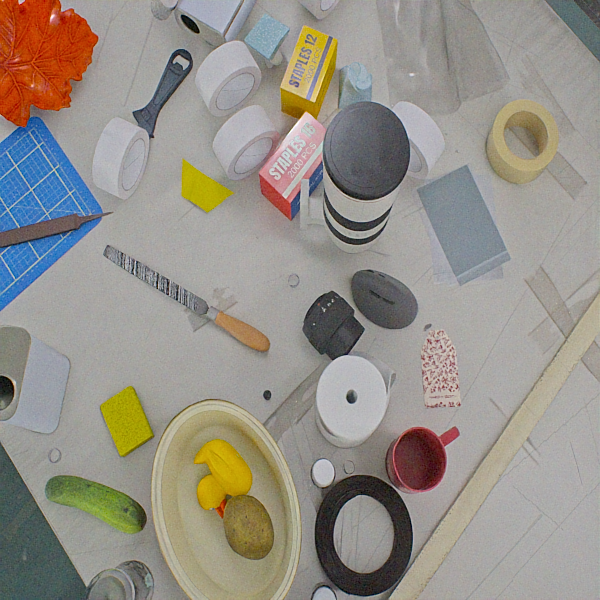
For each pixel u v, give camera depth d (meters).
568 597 1.071
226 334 1.168
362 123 0.934
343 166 0.921
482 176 1.223
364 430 0.996
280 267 1.192
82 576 1.088
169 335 1.169
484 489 1.096
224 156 1.151
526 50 1.275
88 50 1.258
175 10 1.254
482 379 1.146
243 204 1.218
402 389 1.144
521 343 1.158
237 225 1.209
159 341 1.167
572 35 1.281
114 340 1.168
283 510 1.096
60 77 1.261
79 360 1.162
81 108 1.262
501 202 1.212
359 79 1.221
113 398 1.122
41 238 1.204
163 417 1.139
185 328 1.171
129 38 1.291
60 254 1.199
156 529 1.009
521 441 1.111
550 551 1.086
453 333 1.163
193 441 1.123
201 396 1.146
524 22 1.288
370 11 1.297
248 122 1.135
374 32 1.287
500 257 1.191
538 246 1.194
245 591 1.072
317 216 1.119
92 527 1.103
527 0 1.298
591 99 1.252
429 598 1.074
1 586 1.771
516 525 1.095
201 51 1.284
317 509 1.105
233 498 1.041
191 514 1.099
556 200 1.211
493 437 1.125
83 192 1.223
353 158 0.923
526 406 1.123
